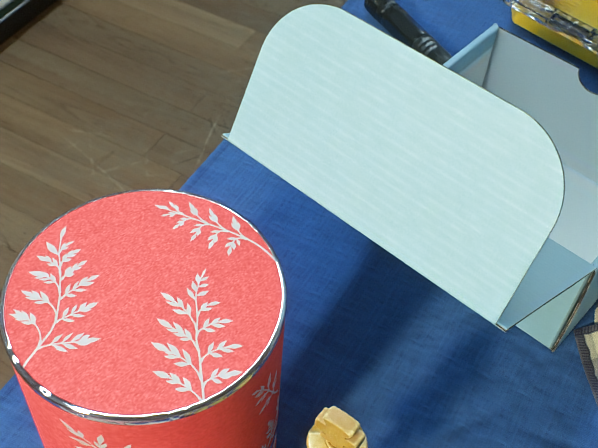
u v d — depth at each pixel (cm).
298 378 41.4
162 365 28.5
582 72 57.5
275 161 32.0
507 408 40.9
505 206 27.2
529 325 43.1
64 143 183.7
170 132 187.5
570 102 48.7
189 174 179.8
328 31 29.7
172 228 32.4
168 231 32.3
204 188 49.1
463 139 27.6
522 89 50.5
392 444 39.4
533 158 26.4
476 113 27.2
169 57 203.8
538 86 49.6
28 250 31.4
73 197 174.2
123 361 28.6
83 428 28.2
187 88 197.0
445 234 28.6
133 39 207.4
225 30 211.4
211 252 31.7
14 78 196.2
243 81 199.5
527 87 50.1
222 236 32.2
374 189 29.8
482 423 40.4
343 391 41.1
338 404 40.6
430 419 40.4
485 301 28.2
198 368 28.5
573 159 50.8
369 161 29.7
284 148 31.7
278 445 39.1
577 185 50.4
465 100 27.3
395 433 39.8
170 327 29.5
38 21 210.1
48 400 27.7
